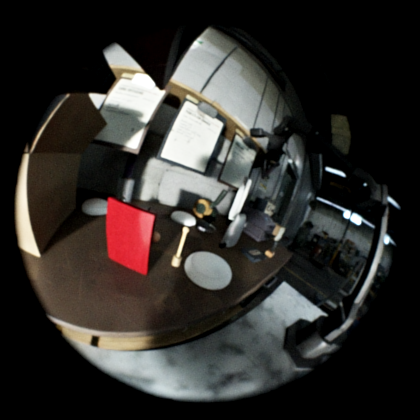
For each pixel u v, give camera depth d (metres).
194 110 0.345
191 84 0.456
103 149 0.393
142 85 0.193
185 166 0.432
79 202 0.270
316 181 3.029
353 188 0.108
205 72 0.430
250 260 0.396
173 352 0.084
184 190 0.776
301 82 0.703
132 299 0.125
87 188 0.408
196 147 0.421
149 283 0.175
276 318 0.194
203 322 0.512
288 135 0.242
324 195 5.455
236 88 0.603
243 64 0.463
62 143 0.069
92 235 0.196
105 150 0.403
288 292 0.316
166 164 0.598
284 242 1.010
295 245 3.620
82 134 0.124
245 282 0.269
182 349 0.096
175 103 0.418
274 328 0.159
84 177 0.376
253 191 1.209
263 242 0.666
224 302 0.189
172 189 0.726
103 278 0.125
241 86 0.609
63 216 0.147
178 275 0.228
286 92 0.906
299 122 0.168
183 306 0.155
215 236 0.520
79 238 0.157
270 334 0.141
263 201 1.139
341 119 0.431
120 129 0.244
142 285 0.162
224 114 0.439
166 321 0.114
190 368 0.056
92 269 0.124
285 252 0.605
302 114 1.403
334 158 0.136
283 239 1.105
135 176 0.565
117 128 0.236
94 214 0.267
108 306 0.086
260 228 0.637
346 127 0.413
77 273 0.091
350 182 0.112
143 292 0.149
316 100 0.881
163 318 0.118
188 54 0.272
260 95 0.739
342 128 0.482
